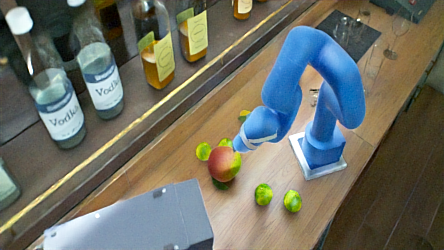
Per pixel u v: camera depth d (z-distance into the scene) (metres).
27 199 0.640
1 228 0.566
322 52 0.807
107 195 1.048
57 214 0.643
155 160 1.167
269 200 1.046
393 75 1.460
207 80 0.845
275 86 0.828
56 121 0.647
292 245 0.993
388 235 1.962
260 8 1.055
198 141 1.253
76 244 0.668
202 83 0.838
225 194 1.108
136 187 1.133
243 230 1.027
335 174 1.146
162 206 0.721
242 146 0.961
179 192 0.745
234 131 1.279
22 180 0.668
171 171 1.171
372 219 2.029
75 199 0.663
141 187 1.132
